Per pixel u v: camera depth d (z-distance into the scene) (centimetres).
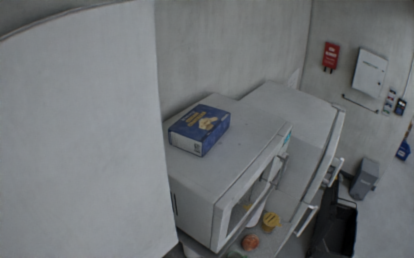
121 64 26.0
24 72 15.8
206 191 56.6
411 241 152.7
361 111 216.9
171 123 81.4
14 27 30.3
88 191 28.5
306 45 228.7
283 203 122.4
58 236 25.3
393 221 189.3
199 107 78.8
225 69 108.8
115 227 35.8
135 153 34.1
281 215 127.8
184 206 64.3
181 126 69.2
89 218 30.0
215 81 105.8
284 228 120.0
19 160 18.0
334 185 161.4
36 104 18.3
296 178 108.9
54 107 20.4
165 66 76.7
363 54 176.2
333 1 180.5
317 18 204.2
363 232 189.3
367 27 168.2
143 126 33.4
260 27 122.0
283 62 177.8
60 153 22.9
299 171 105.8
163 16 66.1
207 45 90.4
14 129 16.7
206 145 66.3
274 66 163.0
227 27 96.3
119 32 23.7
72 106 22.4
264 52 138.9
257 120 84.1
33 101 17.9
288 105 124.1
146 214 42.4
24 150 18.4
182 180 59.5
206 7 79.9
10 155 16.8
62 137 22.5
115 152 30.6
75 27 18.8
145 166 37.1
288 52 180.5
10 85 14.9
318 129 104.9
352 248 153.6
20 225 19.1
